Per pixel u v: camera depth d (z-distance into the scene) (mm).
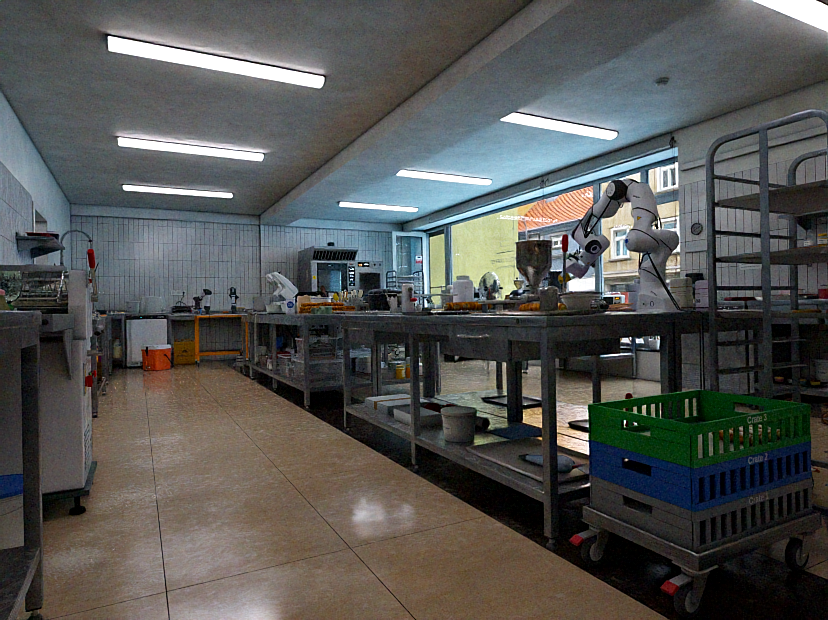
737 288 2272
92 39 3629
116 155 6284
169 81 4309
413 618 1536
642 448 1659
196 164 6730
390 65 4103
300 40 3697
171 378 7334
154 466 3118
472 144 6128
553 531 1946
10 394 2278
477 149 6326
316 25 3507
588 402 4903
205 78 4267
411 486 2678
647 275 2488
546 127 5399
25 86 4350
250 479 2841
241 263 10226
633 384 5954
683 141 5707
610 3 2998
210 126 5368
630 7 3042
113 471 3034
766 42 3855
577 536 1804
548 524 1952
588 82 4487
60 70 4079
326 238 11010
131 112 4955
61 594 1706
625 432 1716
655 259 2492
